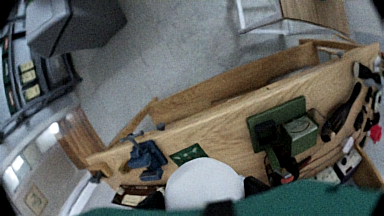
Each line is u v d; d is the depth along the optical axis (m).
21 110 0.360
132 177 0.412
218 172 0.091
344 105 0.196
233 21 0.850
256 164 0.330
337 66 0.193
